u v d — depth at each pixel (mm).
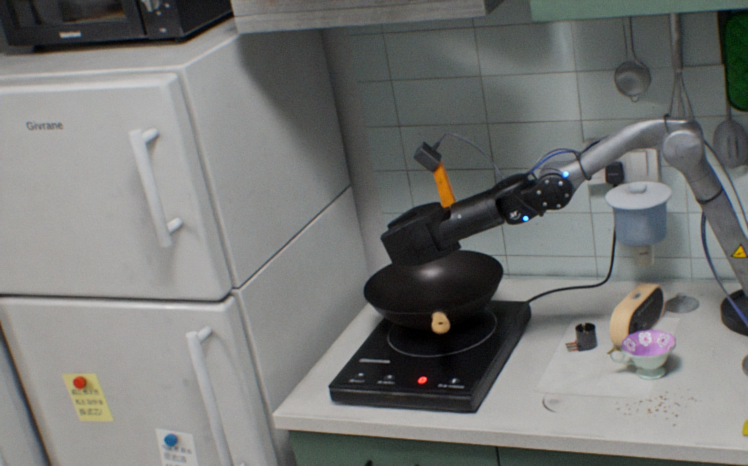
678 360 2145
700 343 2187
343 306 2553
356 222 2601
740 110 2178
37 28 2211
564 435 1983
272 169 2259
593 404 2055
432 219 2019
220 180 2094
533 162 2426
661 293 2272
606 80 2289
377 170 2567
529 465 2056
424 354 2219
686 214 2361
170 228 2022
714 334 2209
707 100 2238
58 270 2213
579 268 2505
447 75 2403
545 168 1989
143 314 2189
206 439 2285
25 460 2454
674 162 1899
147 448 2356
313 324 2429
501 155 2445
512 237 2527
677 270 2426
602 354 2205
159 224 1996
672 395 2042
